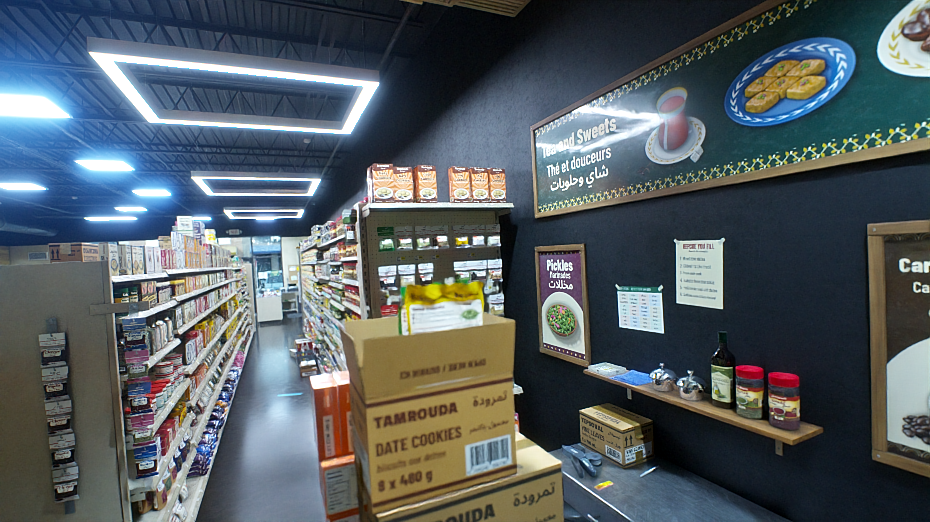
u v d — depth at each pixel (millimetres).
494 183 2939
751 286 1582
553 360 2773
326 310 6396
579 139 2404
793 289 1450
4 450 1916
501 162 3239
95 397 2058
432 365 857
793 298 1452
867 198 1248
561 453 2085
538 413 2974
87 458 2044
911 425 1178
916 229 1139
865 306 1268
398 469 839
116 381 2091
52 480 1987
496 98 3249
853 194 1279
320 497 3263
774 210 1491
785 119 1434
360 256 2826
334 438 1067
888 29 1171
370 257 2806
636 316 2105
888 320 1214
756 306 1569
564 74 2498
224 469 3788
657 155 1927
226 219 15810
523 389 3141
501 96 3179
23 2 3474
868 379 1270
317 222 16642
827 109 1321
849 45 1257
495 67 3234
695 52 1722
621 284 2187
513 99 3028
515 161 3055
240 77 5310
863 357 1279
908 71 1140
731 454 1689
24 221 11540
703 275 1759
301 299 11163
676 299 1888
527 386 3087
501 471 930
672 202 1877
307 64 3261
